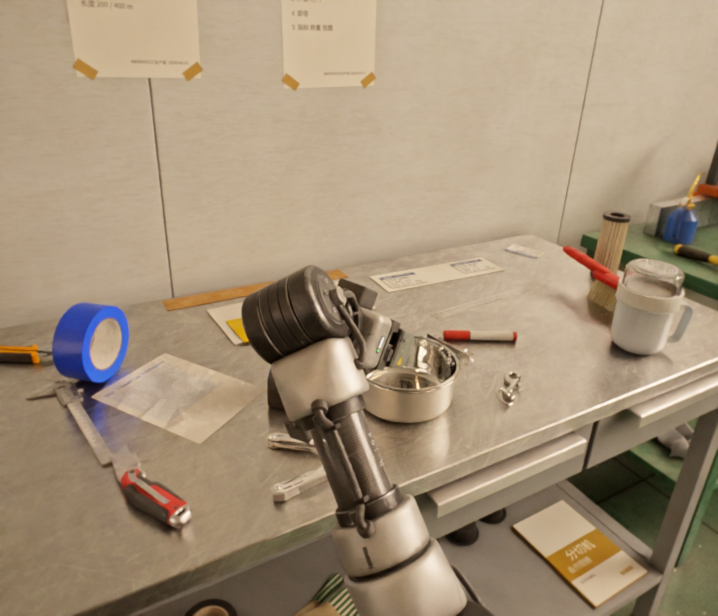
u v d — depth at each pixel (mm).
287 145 1200
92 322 836
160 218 1126
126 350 933
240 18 1061
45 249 1043
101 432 778
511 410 860
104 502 666
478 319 1130
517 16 1367
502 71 1406
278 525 645
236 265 1245
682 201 1575
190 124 1087
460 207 1504
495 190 1543
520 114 1487
